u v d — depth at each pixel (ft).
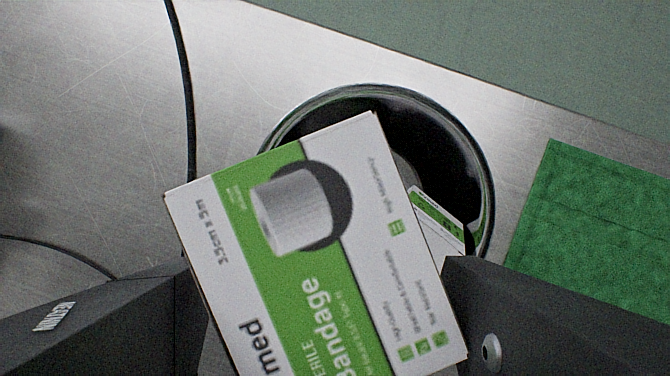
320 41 1.257
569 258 1.247
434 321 0.258
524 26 3.926
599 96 3.931
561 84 3.940
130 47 1.280
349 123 0.252
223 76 1.273
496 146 1.252
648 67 3.899
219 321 0.252
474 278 0.255
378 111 1.074
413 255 0.257
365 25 3.983
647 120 3.924
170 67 1.278
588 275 1.247
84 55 1.287
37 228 1.320
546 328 0.168
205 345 1.317
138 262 1.312
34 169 1.311
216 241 0.250
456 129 0.933
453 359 0.260
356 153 0.253
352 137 0.253
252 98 1.273
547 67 3.937
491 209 0.934
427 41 3.968
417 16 3.960
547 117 1.242
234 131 1.280
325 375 0.256
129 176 1.300
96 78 1.289
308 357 0.255
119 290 0.213
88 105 1.294
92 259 1.318
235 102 1.276
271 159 0.251
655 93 3.909
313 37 1.257
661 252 1.235
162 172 1.295
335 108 1.009
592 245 1.242
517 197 1.257
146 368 0.207
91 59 1.286
